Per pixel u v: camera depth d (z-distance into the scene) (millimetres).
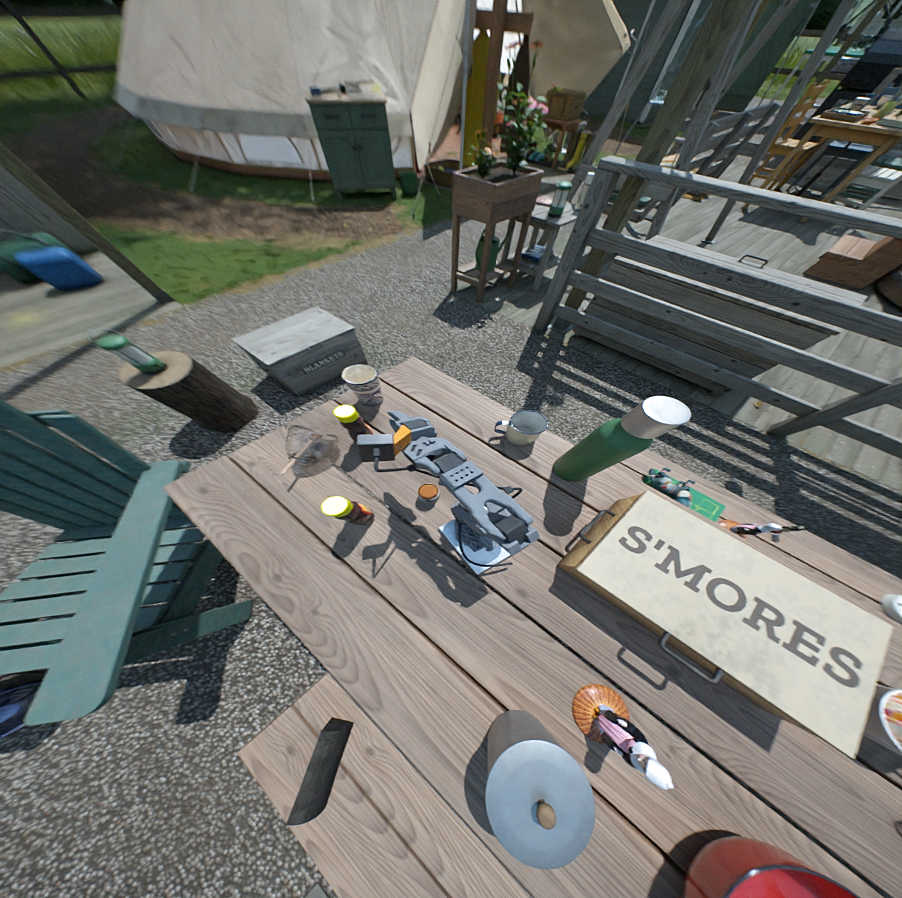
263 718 922
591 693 411
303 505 555
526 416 619
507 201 1579
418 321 2023
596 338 1872
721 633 379
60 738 887
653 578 413
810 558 814
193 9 2645
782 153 3190
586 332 1882
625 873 332
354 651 436
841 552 825
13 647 809
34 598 851
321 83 2788
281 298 2130
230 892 745
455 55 2354
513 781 302
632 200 1249
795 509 1344
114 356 1768
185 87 2902
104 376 1679
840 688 352
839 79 6978
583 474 537
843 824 356
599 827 350
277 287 2204
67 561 872
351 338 1552
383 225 2811
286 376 1465
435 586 486
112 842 783
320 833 531
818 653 370
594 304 1702
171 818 808
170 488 566
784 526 824
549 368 1804
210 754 876
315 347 1413
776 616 391
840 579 787
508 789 299
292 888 751
